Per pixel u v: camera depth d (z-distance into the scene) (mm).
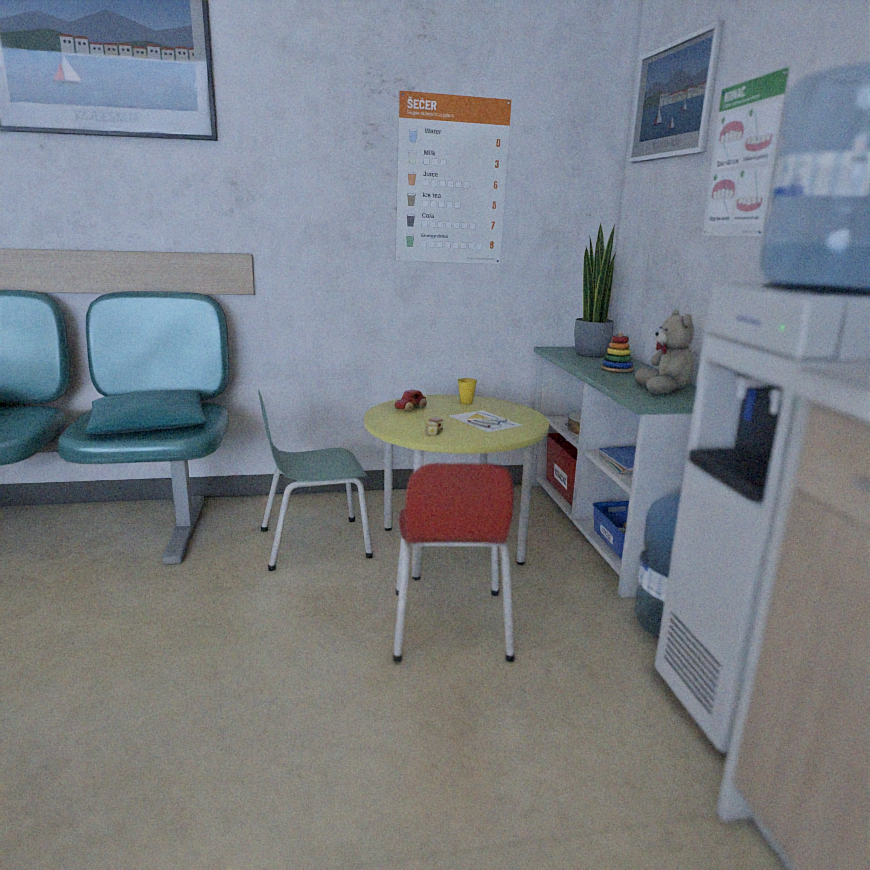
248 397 2650
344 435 2771
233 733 1499
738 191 1937
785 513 1112
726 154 1988
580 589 2136
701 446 1536
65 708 1558
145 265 2420
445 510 1660
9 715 1531
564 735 1524
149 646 1790
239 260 2473
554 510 2719
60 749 1440
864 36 1489
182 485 2364
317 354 2648
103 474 2639
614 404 2390
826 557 1025
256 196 2432
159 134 2298
